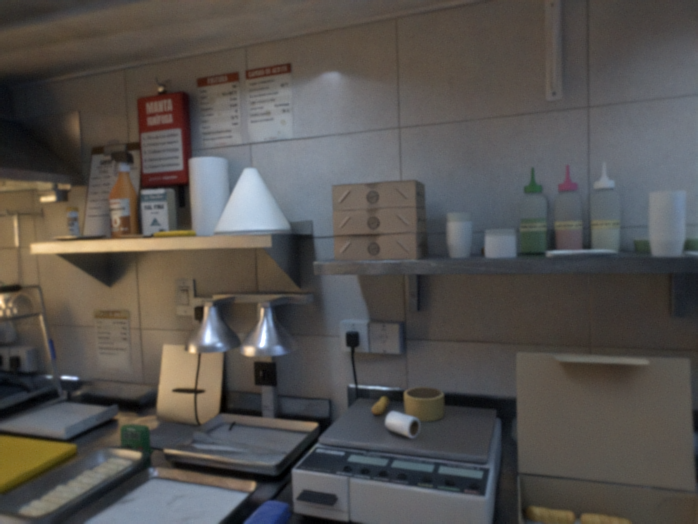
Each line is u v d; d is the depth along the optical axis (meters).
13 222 1.835
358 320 1.382
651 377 0.866
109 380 1.712
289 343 1.263
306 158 1.417
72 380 1.759
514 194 1.233
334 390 1.437
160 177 1.539
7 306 1.876
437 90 1.279
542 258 0.993
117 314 1.693
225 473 1.219
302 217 1.434
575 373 0.903
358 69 1.347
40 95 1.746
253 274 1.503
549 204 1.207
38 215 1.784
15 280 1.852
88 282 1.730
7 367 1.841
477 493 0.810
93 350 1.744
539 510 0.879
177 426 1.522
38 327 1.828
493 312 1.270
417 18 1.284
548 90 1.185
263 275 1.491
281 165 1.445
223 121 1.498
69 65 1.593
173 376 1.599
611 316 1.178
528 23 1.195
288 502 0.982
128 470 1.172
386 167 1.339
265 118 1.449
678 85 1.100
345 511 0.886
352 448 0.997
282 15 1.287
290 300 1.380
